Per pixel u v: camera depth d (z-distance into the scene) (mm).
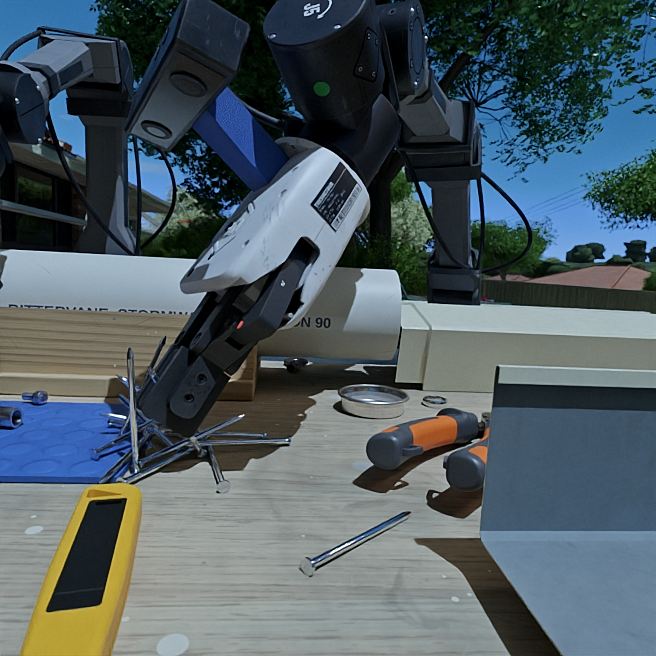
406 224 20855
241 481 266
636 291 6872
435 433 302
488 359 482
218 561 194
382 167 7852
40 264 426
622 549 186
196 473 273
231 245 264
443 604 176
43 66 472
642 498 193
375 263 5355
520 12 4103
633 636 140
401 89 354
